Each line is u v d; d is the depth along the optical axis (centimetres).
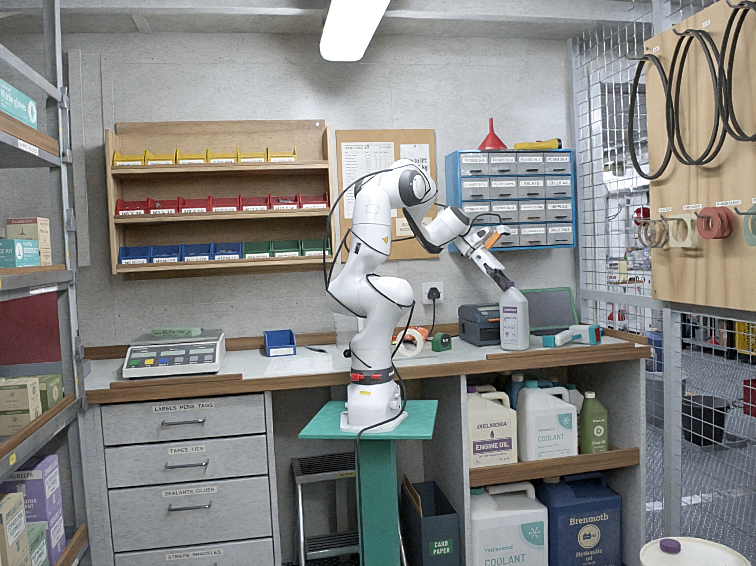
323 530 243.3
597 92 256.1
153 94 225.0
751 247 157.3
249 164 213.4
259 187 231.9
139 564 178.5
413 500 208.3
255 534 184.5
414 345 214.7
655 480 304.3
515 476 199.9
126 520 177.3
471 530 204.1
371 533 165.3
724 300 168.1
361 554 166.1
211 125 227.7
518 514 205.7
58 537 156.5
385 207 165.6
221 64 229.0
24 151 139.1
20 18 201.7
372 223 163.6
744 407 308.9
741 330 564.1
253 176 231.3
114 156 208.2
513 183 234.0
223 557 183.0
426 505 228.3
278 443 238.6
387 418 157.7
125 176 214.1
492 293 251.9
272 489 184.9
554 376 239.9
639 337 207.1
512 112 250.8
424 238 203.0
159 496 178.8
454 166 233.7
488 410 204.0
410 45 241.9
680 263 186.2
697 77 173.4
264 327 235.9
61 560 146.9
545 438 206.1
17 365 192.3
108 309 224.8
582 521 211.7
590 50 256.1
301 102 235.1
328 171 219.7
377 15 169.2
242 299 234.0
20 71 134.0
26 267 137.1
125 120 223.5
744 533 242.9
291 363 200.9
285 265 234.9
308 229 235.9
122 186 221.8
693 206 178.8
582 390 246.2
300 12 192.9
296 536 226.4
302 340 236.6
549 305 242.4
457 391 198.2
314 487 241.9
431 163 244.2
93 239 223.2
